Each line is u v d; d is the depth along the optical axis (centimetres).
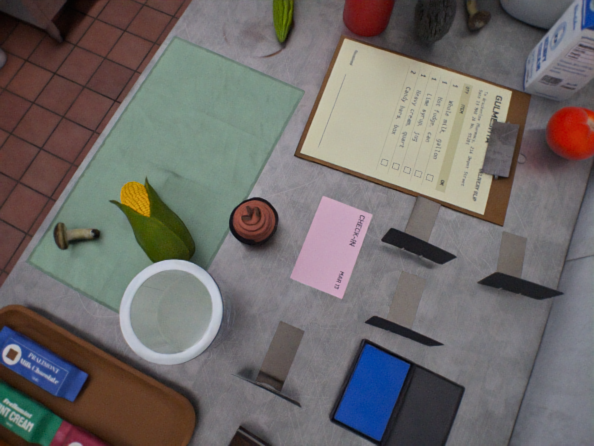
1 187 151.3
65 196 56.4
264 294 53.0
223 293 43.5
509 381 50.3
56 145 156.1
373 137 58.8
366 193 56.9
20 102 161.1
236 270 53.9
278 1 61.6
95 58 166.8
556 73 55.7
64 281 53.2
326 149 58.3
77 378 48.8
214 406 49.3
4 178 152.2
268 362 50.7
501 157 57.4
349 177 57.5
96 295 52.7
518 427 48.7
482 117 59.9
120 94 162.2
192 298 51.7
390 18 65.0
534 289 49.5
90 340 51.3
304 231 55.4
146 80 61.4
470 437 48.5
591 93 61.6
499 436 48.6
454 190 56.7
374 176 57.2
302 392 49.9
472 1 64.1
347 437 48.5
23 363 48.3
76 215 55.6
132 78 164.3
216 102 60.5
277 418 49.0
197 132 59.1
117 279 53.3
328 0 65.8
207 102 60.5
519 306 52.8
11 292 52.8
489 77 62.2
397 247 54.9
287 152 58.5
